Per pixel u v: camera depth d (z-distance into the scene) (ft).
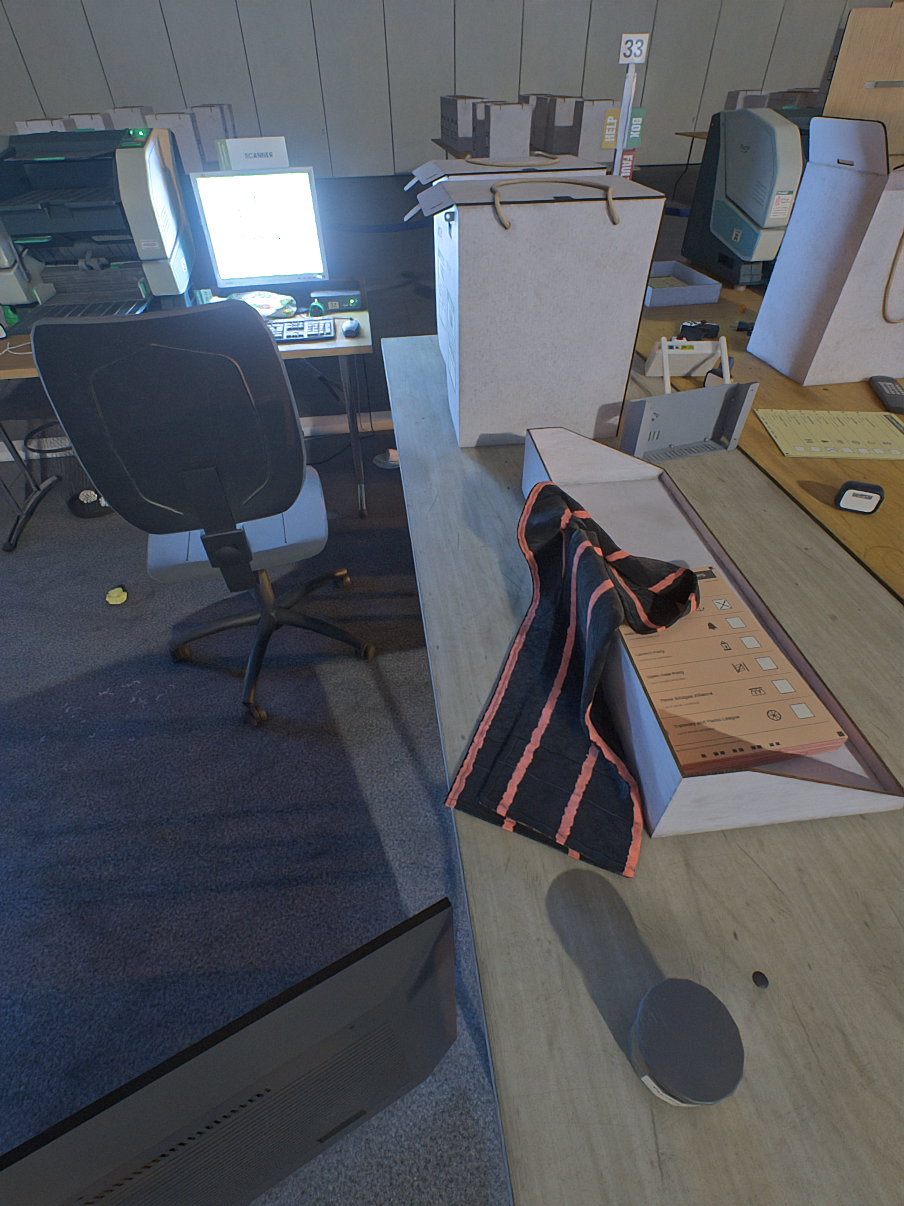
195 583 6.641
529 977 1.578
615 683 2.067
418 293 15.235
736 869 1.780
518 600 2.705
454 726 2.191
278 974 3.729
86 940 3.896
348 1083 2.267
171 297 5.952
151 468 3.519
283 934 3.904
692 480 3.460
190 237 6.294
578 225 2.986
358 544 7.133
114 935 3.916
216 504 3.729
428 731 5.089
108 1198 1.643
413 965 1.792
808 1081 1.403
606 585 2.133
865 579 2.768
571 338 3.388
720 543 2.882
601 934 1.654
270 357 3.298
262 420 3.524
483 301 3.199
